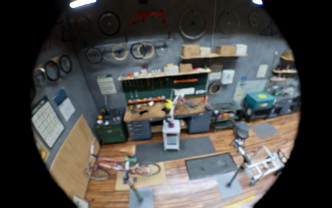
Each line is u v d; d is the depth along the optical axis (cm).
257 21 268.0
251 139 328.6
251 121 390.8
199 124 340.4
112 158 306.7
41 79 157.8
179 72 307.3
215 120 374.7
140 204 214.6
